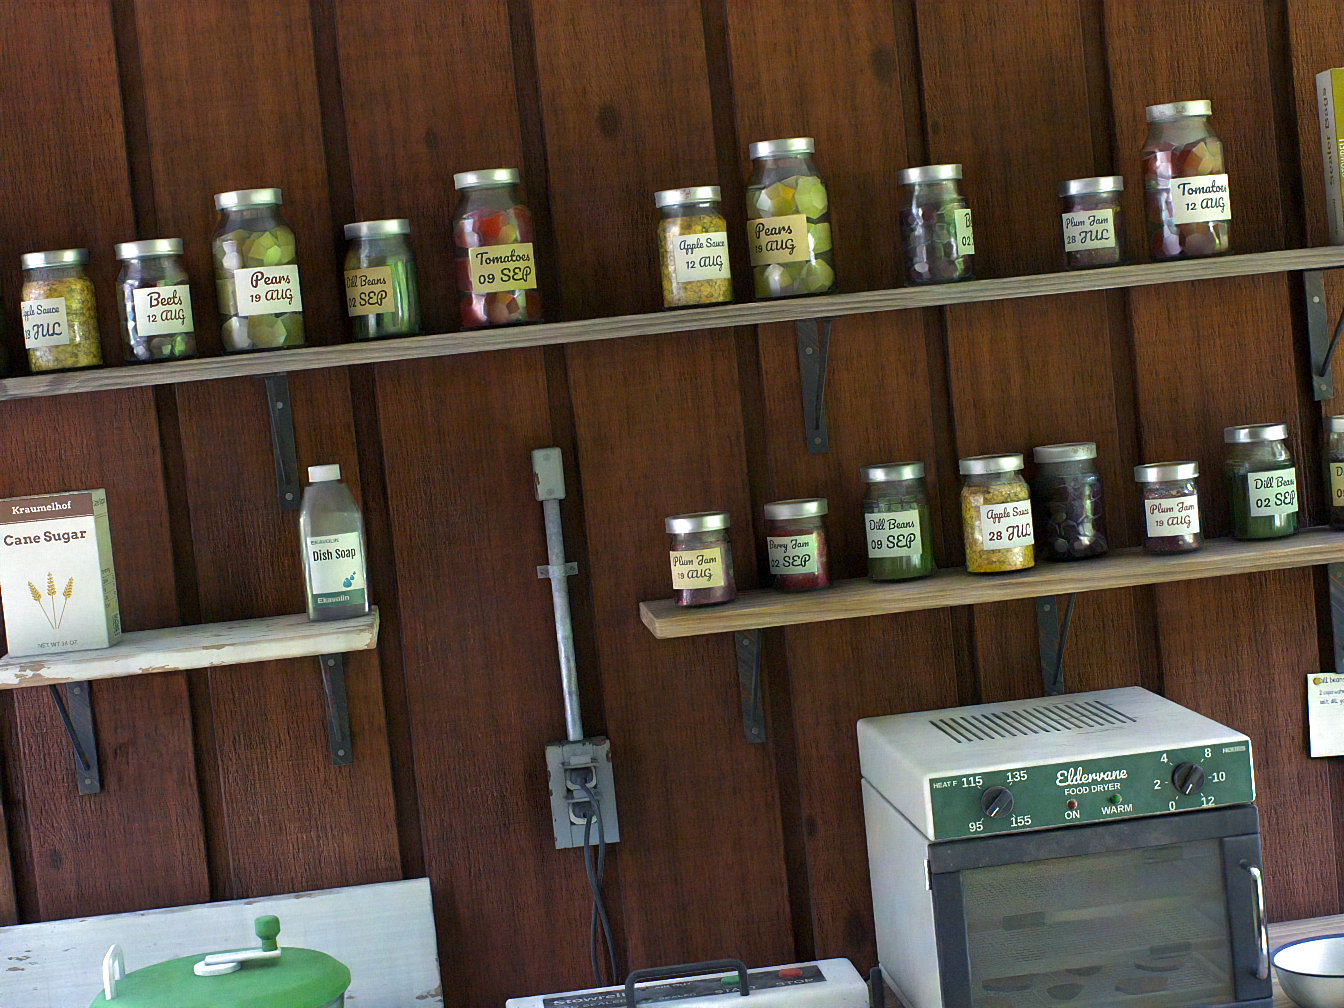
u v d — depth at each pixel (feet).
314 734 9.549
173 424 9.465
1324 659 9.969
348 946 9.506
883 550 9.375
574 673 9.573
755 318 8.898
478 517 9.563
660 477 9.624
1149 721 8.817
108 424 9.406
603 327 8.846
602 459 9.597
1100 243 9.208
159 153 9.368
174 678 9.485
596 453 9.593
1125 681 9.857
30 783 9.451
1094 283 9.014
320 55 9.438
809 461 9.680
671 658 9.668
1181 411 9.820
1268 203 9.807
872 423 9.697
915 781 8.403
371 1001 9.526
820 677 9.733
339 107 9.457
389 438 9.513
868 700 9.758
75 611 8.922
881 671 9.756
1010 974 8.486
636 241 9.563
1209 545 9.586
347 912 9.498
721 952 9.754
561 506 9.625
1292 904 9.980
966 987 8.297
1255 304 9.825
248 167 9.404
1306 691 9.936
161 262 9.426
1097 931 8.944
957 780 8.252
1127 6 9.707
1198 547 9.388
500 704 9.613
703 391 9.622
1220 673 9.895
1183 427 9.824
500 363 9.538
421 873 9.655
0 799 9.441
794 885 9.805
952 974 8.290
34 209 9.333
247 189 9.408
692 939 9.739
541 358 9.552
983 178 9.687
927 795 8.255
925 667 9.773
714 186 9.049
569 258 9.541
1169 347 9.800
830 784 9.761
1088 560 9.492
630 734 9.669
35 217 9.335
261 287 8.874
